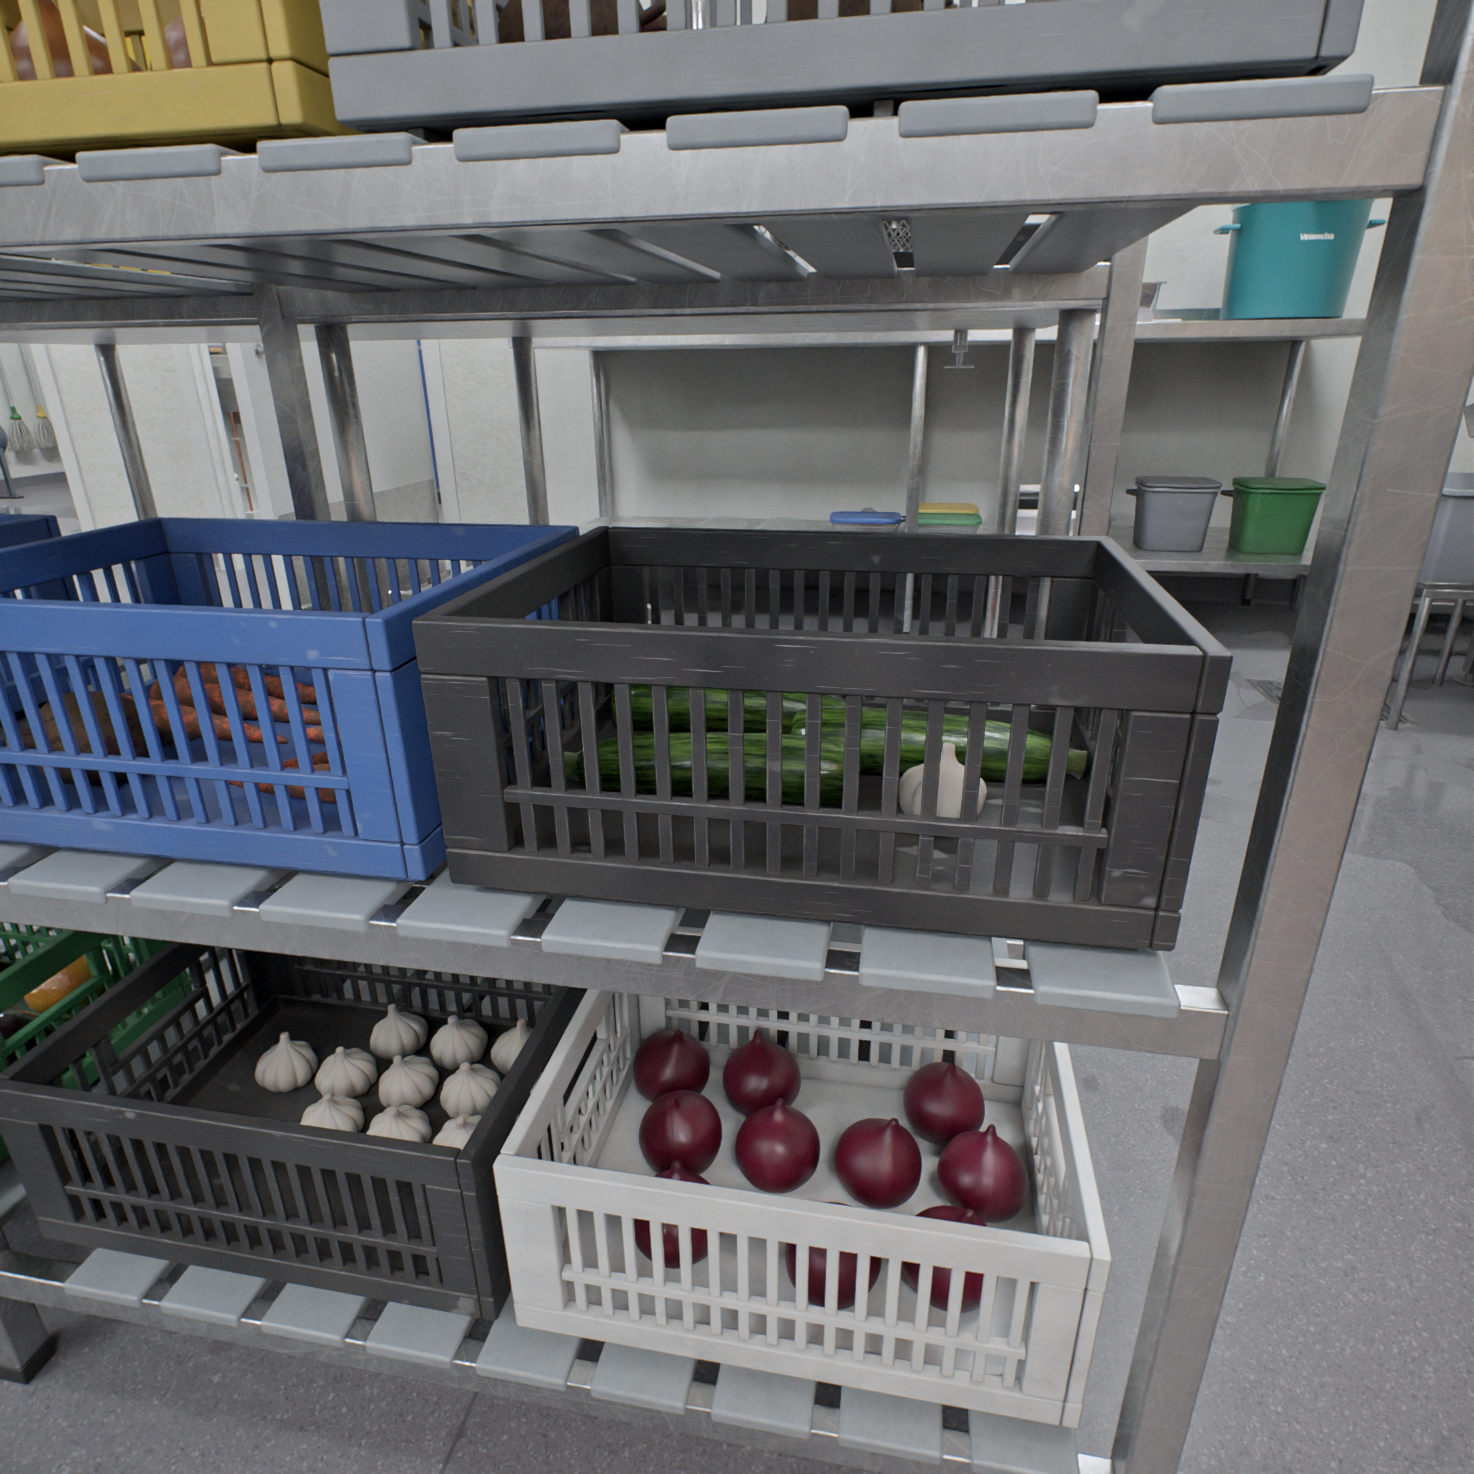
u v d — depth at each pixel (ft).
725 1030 3.260
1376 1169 3.229
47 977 2.819
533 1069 2.374
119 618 1.674
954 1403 2.040
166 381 12.171
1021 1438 2.016
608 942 1.640
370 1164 2.107
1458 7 0.983
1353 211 7.717
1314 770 1.280
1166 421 10.146
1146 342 9.804
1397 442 1.115
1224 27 1.074
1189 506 8.846
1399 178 1.033
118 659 3.271
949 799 1.854
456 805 1.691
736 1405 2.087
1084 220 1.772
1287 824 1.316
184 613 1.645
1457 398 1.087
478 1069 2.867
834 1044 2.925
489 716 1.608
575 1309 2.187
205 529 2.641
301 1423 2.491
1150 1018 1.495
